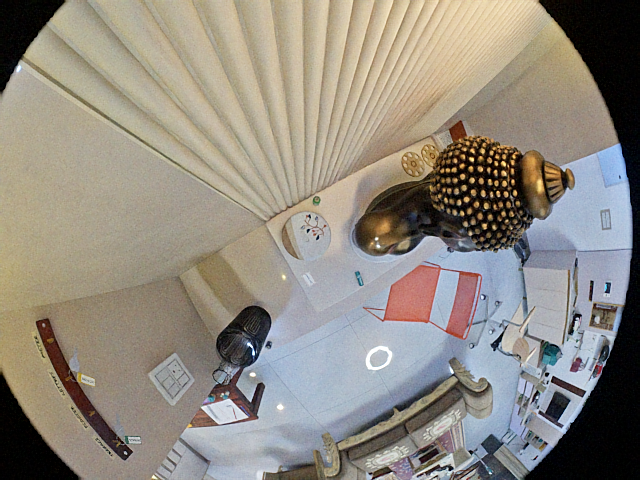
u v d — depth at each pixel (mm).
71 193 96
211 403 1074
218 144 176
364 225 490
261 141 216
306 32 97
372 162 625
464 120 754
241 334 676
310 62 128
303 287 627
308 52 117
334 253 632
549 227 1051
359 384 1501
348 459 1045
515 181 156
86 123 67
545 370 887
